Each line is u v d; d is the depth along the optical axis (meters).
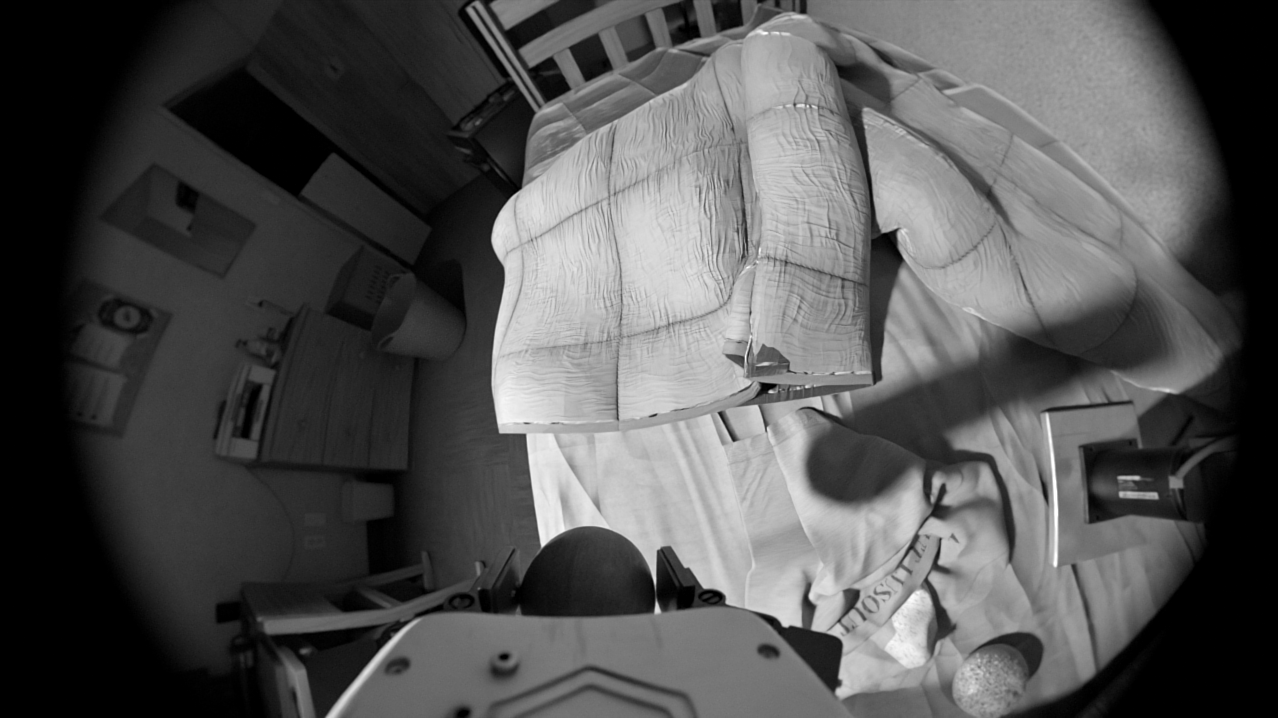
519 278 0.393
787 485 0.226
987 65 0.275
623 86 0.620
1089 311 0.116
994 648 0.092
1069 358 0.157
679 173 0.276
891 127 0.204
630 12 0.611
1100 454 0.106
